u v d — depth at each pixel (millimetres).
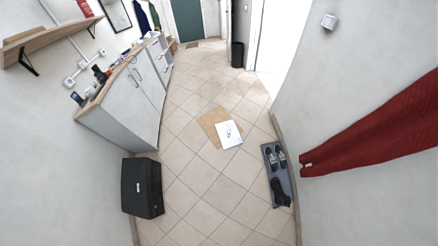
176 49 2304
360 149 159
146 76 858
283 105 869
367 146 128
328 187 343
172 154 1030
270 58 1354
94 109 338
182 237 607
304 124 617
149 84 930
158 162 933
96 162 477
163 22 1797
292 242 454
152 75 984
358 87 155
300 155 653
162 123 1222
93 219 244
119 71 460
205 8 1837
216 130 1120
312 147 540
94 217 260
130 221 582
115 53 656
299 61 495
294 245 427
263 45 1144
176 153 1034
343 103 257
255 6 640
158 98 1148
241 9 888
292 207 662
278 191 710
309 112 544
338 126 309
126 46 807
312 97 486
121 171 690
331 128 362
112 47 580
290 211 646
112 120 472
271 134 1061
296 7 503
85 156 378
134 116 684
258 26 900
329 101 350
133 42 925
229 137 1068
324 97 382
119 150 814
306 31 308
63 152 199
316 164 465
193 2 1591
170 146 1073
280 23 778
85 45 262
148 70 885
